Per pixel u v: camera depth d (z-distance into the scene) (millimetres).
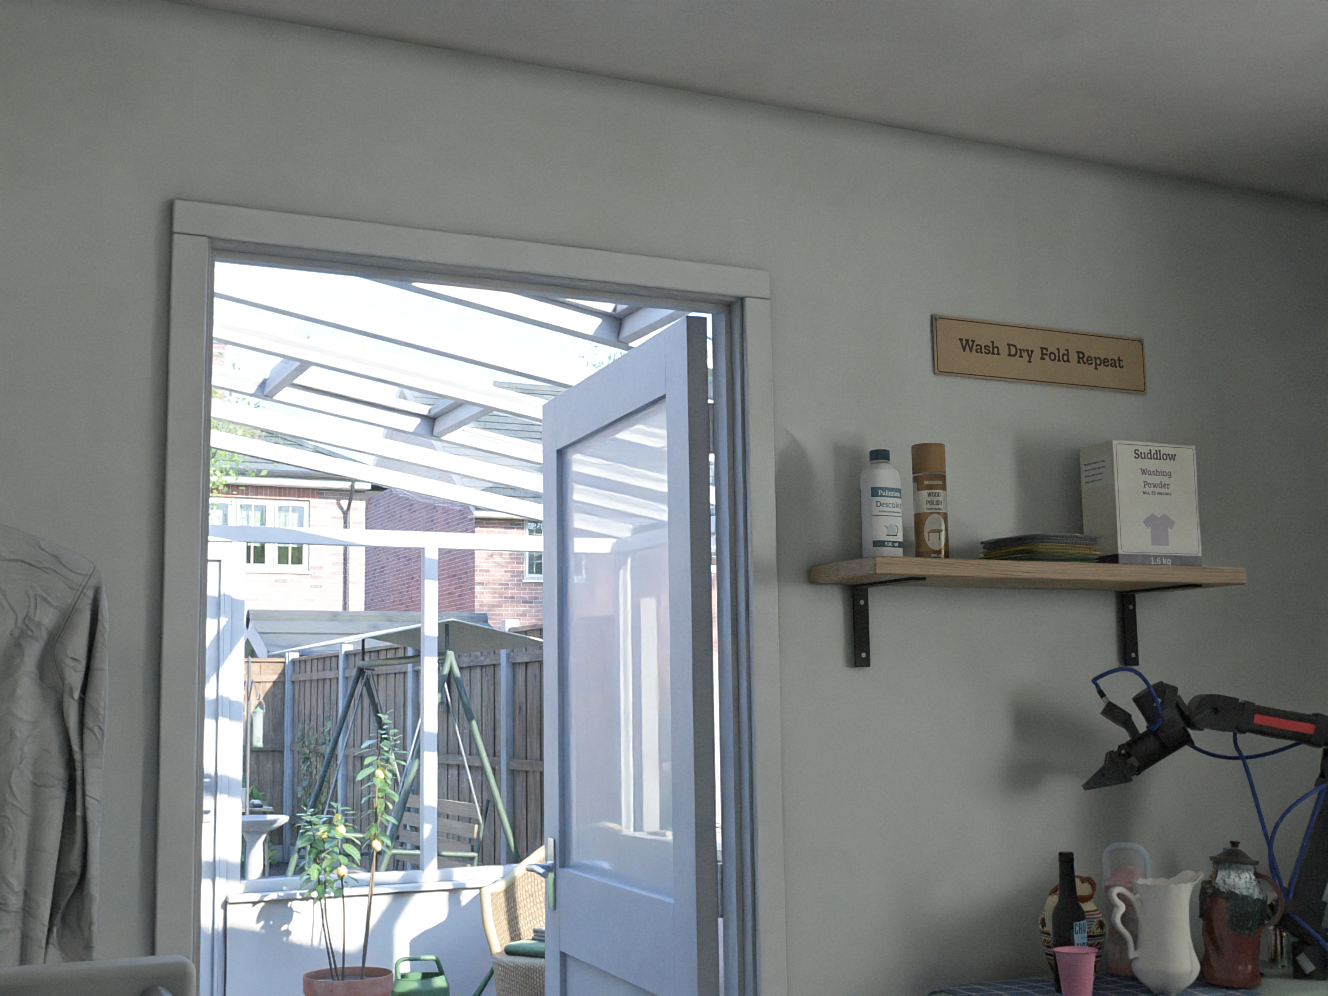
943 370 2863
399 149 2463
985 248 2946
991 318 2932
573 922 3252
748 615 2632
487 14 2394
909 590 2778
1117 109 2814
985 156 2974
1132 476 2846
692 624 2705
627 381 3050
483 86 2539
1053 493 2945
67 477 2189
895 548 2629
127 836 2166
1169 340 3121
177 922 2167
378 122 2453
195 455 2256
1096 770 2910
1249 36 2506
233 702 6695
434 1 2346
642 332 4391
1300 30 2484
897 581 2594
